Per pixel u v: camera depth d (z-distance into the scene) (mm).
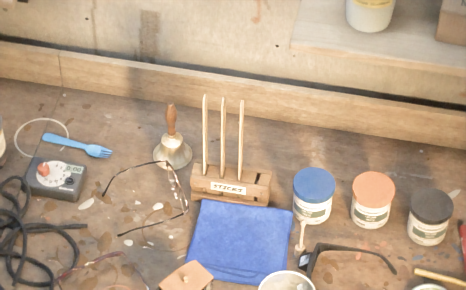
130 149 2537
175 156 2492
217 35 2510
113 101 2628
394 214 2435
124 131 2571
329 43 2187
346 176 2499
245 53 2533
